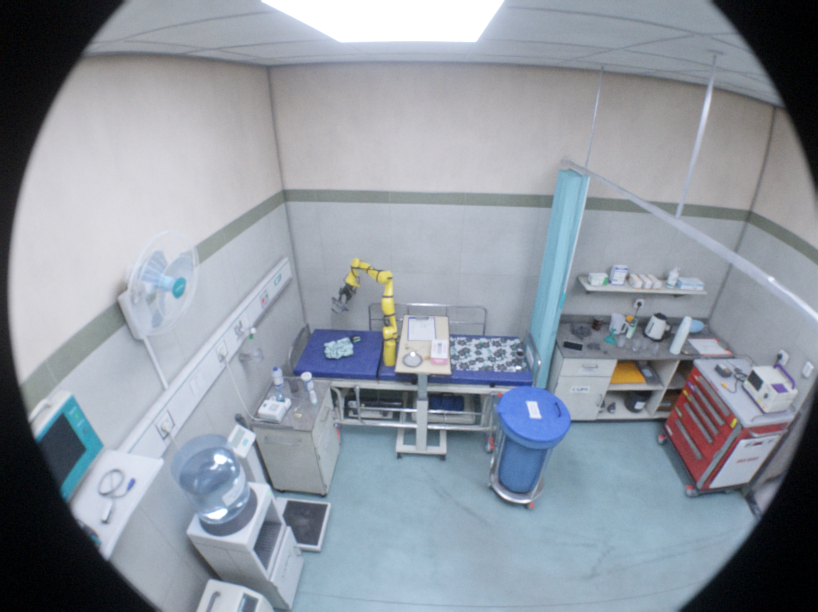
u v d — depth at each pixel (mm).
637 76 2289
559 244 2541
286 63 2289
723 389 2340
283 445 2321
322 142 2638
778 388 2033
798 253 2155
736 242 2801
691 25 775
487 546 2327
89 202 1117
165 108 1459
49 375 956
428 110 2498
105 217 1196
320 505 2503
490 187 2735
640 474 2772
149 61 1313
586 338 3040
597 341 3002
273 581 1705
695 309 3138
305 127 2590
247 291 2317
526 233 2890
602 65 1926
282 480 2527
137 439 1308
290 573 1947
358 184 2777
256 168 2368
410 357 2595
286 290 2960
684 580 1975
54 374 978
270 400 2350
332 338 3092
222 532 1504
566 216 2447
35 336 910
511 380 2667
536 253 2968
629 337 3033
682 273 2974
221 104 1893
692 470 2529
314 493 2660
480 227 2886
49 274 968
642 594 1956
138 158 1336
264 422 2252
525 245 2939
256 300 2354
